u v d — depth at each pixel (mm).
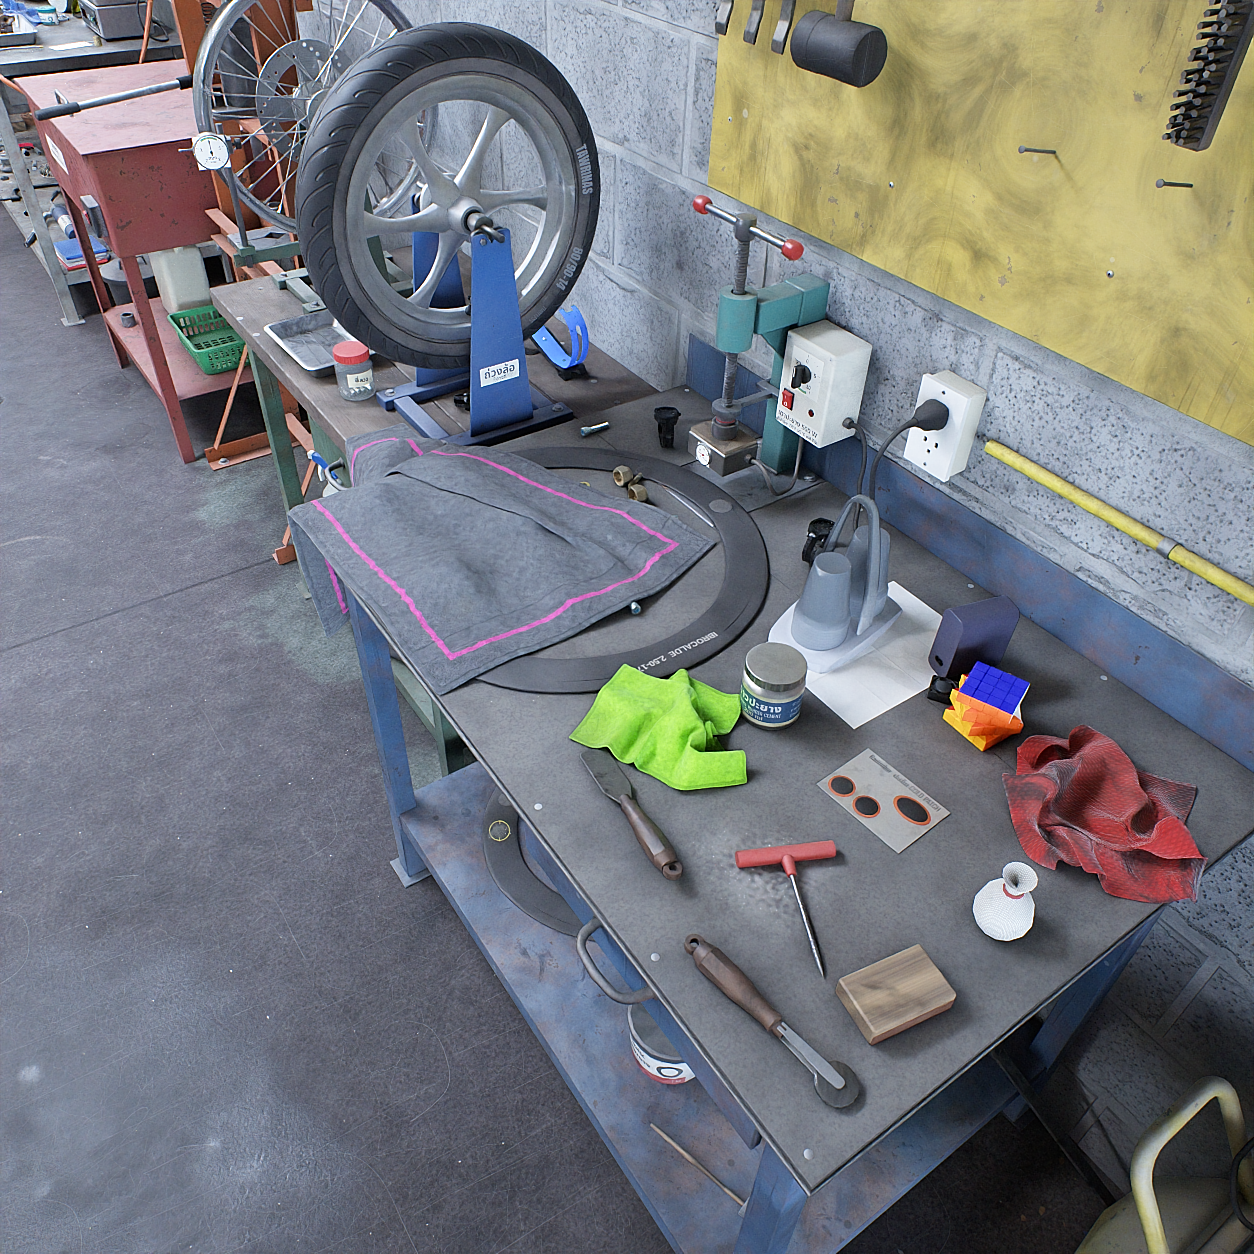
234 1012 1782
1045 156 1046
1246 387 965
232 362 3073
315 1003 1799
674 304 1728
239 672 2411
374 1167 1599
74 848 2028
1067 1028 1473
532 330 1702
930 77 1123
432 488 1491
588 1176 1597
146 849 2031
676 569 1368
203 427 3225
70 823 2073
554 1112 1669
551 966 1646
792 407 1439
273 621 2549
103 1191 1562
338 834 2071
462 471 1505
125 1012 1777
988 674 1152
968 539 1362
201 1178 1580
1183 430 1069
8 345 3600
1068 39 984
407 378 1861
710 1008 909
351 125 1349
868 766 1125
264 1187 1573
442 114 2159
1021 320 1140
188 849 2034
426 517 1437
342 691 2373
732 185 1449
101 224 2595
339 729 2284
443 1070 1716
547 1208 1561
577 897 1147
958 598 1349
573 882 1013
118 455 3092
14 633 2491
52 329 3700
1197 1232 1176
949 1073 871
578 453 1582
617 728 1139
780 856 1017
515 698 1190
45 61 3260
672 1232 1361
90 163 2483
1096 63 970
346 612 1671
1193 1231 1178
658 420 1579
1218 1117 1377
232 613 2567
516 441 1612
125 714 2301
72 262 3643
